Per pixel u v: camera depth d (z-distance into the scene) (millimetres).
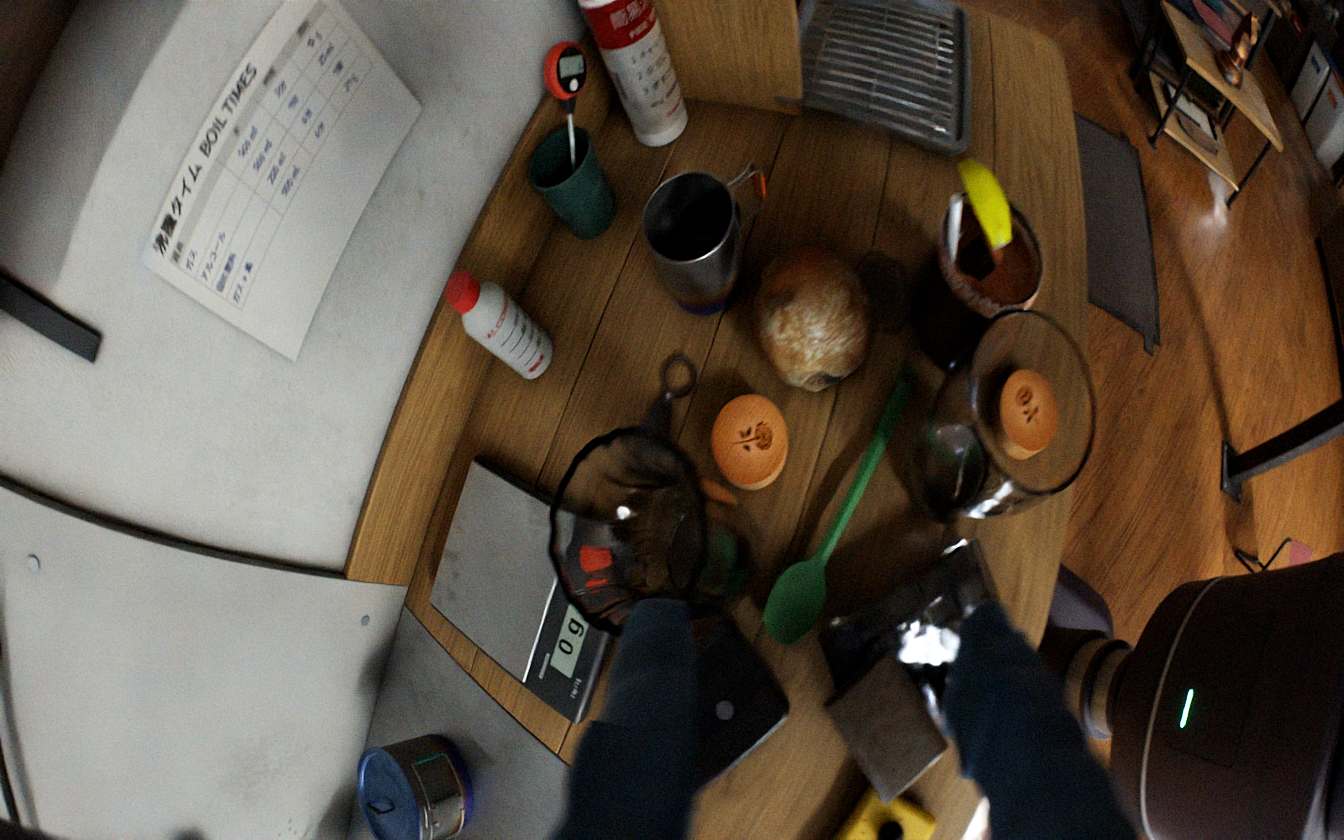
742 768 298
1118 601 715
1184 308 748
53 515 98
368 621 396
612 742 75
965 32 361
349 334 328
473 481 415
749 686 287
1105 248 922
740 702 286
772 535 339
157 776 161
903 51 404
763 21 346
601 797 61
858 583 307
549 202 425
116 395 149
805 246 389
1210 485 608
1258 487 471
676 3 369
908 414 324
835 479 333
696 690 298
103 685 126
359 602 383
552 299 470
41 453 92
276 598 292
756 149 435
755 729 277
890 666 231
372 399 366
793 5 322
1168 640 225
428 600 431
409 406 393
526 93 417
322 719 351
